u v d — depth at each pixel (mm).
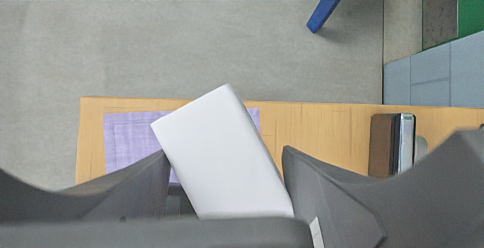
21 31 1179
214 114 135
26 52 1177
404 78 1112
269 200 134
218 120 135
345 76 1262
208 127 134
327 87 1254
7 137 1158
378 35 1280
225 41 1233
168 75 1211
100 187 82
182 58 1218
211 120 135
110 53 1199
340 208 82
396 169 299
